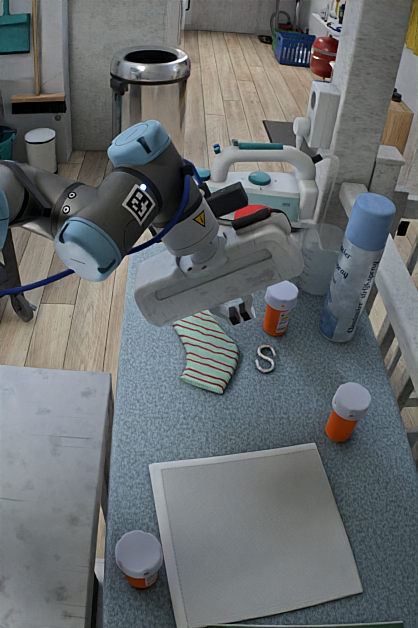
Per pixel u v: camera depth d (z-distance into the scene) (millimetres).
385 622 450
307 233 971
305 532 533
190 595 473
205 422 638
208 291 615
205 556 506
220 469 587
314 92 985
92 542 517
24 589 461
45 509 535
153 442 611
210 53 4655
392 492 579
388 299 811
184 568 494
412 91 2723
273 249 578
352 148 1004
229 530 531
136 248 519
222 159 903
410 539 532
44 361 1822
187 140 3170
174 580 483
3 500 534
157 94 2314
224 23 5299
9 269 1787
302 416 656
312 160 919
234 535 527
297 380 699
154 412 643
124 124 2440
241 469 589
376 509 562
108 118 2863
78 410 639
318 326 773
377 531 540
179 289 615
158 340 731
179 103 2422
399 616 462
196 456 602
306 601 474
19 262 2205
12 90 2540
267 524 539
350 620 461
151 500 554
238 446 617
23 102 2522
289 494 568
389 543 529
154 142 486
